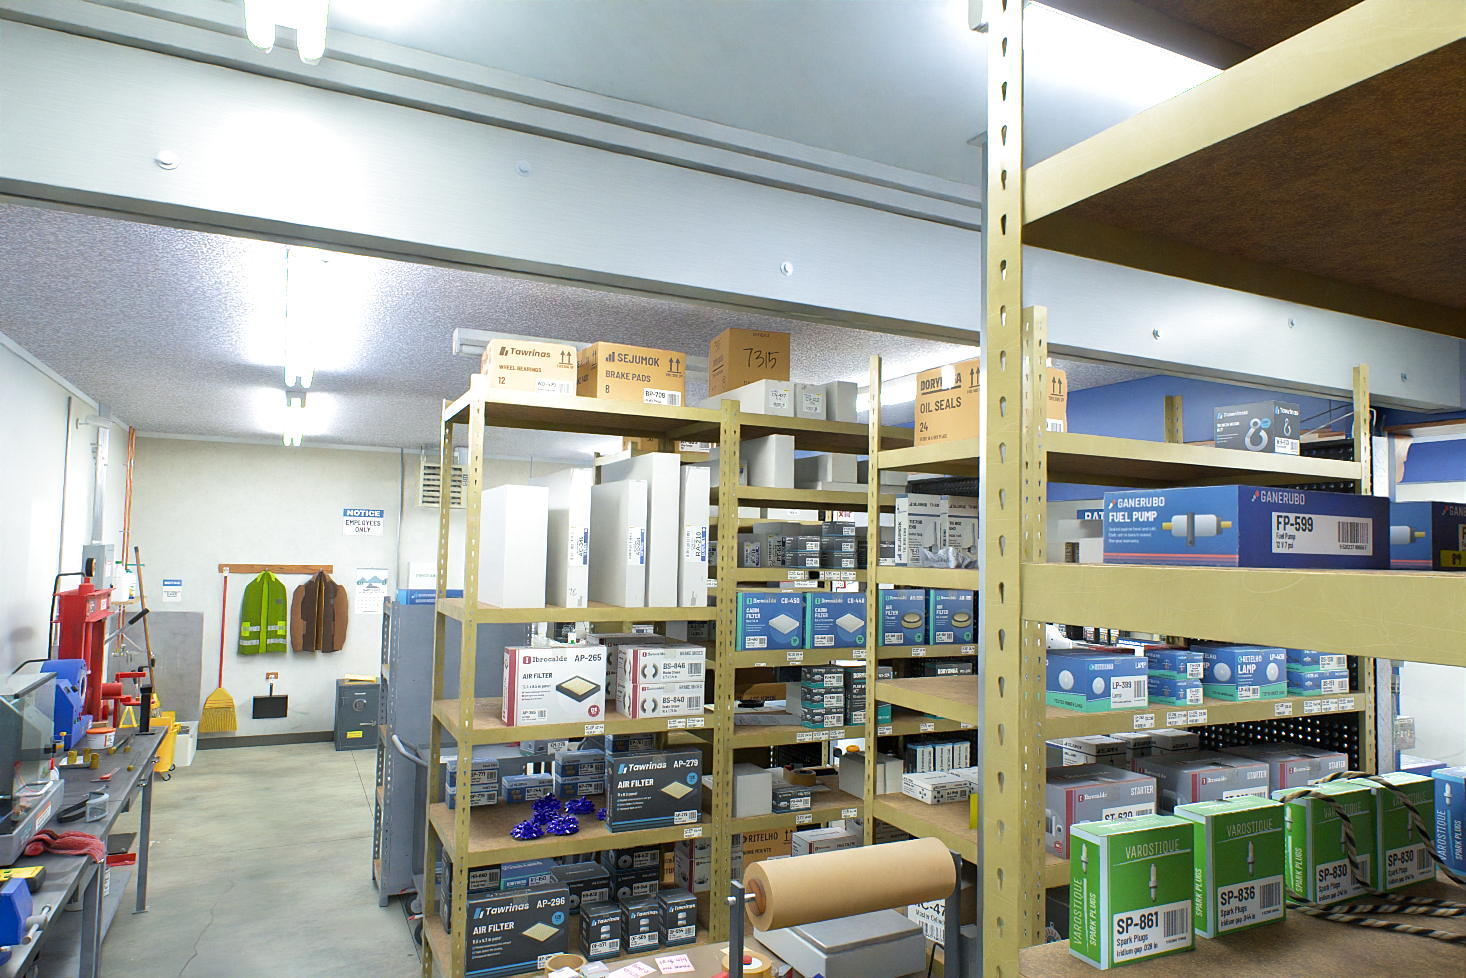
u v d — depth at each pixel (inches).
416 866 180.44
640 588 123.88
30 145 58.22
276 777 281.93
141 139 60.88
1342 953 29.90
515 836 117.33
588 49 66.14
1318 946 30.40
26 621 191.11
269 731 325.57
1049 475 109.93
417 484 332.62
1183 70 63.74
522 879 173.24
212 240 110.39
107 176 59.96
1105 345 99.12
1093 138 26.77
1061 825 78.42
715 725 127.33
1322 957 29.56
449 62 67.52
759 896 68.06
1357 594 19.67
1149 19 34.12
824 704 135.91
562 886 118.85
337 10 61.97
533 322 147.42
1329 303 38.23
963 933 76.30
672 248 77.32
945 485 164.54
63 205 62.18
